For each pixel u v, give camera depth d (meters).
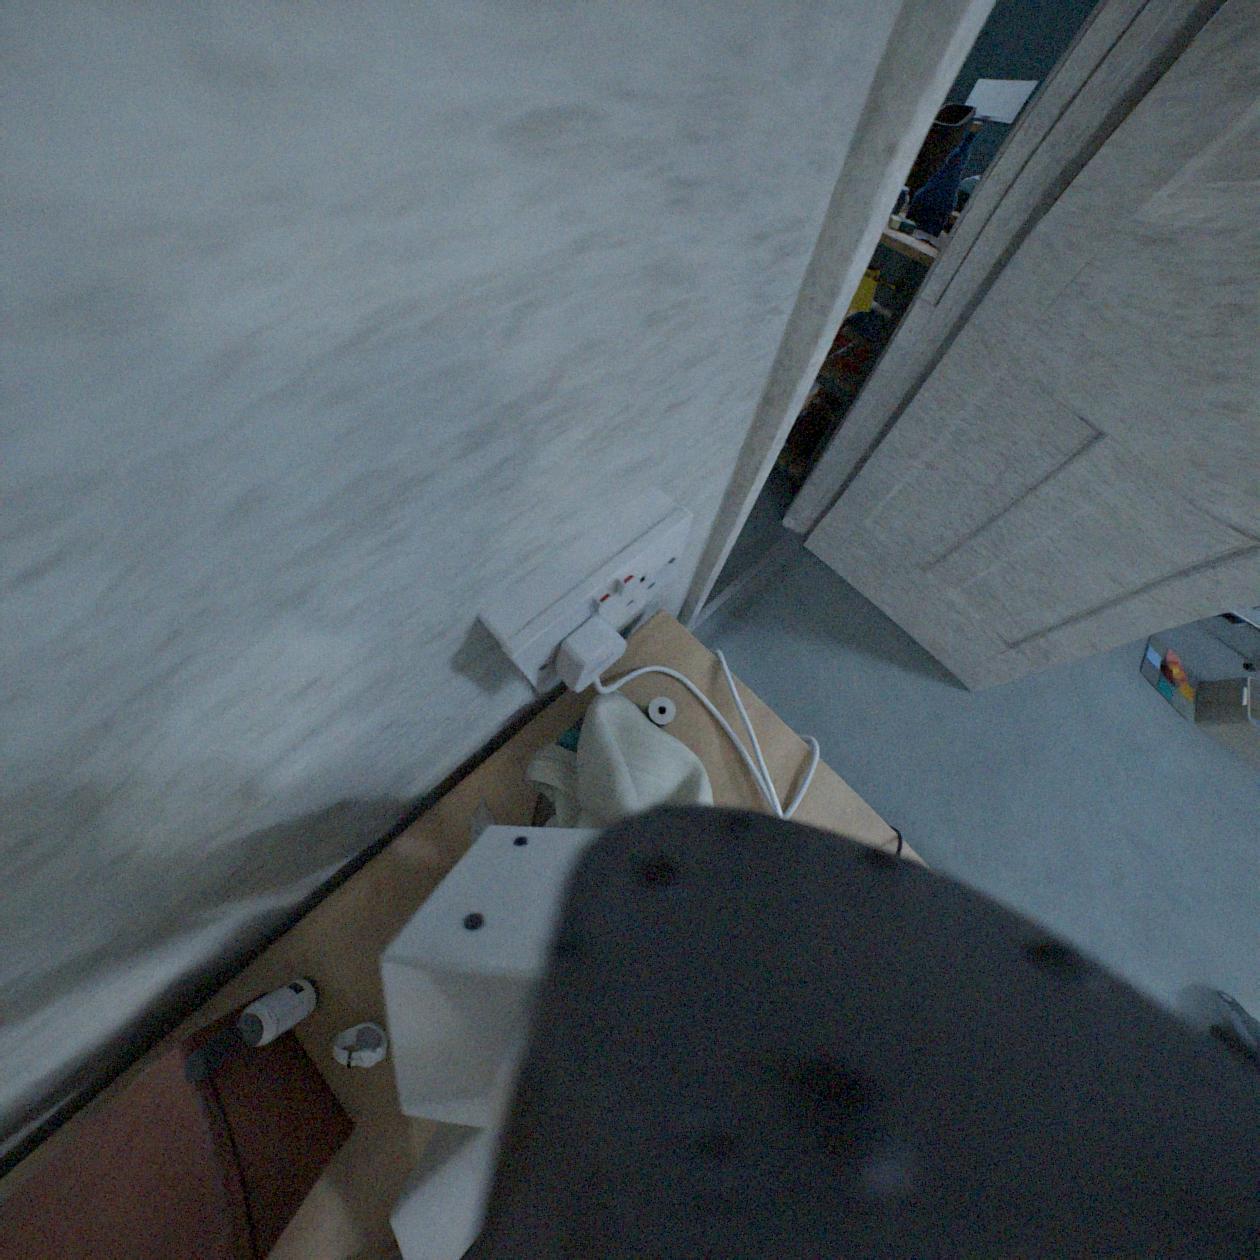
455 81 0.053
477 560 0.171
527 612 0.203
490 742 0.386
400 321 0.082
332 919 0.304
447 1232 0.167
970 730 1.112
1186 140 0.350
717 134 0.091
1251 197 0.351
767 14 0.073
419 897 0.315
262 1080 0.215
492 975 0.084
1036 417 0.616
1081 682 1.180
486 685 0.278
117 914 0.137
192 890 0.173
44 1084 0.197
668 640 0.415
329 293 0.068
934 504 0.907
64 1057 0.189
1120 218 0.387
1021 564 0.815
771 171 0.113
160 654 0.091
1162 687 1.168
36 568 0.058
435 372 0.098
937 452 0.821
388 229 0.066
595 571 0.214
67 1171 0.175
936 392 0.731
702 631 1.223
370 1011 0.277
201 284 0.051
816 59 0.088
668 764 0.329
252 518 0.089
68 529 0.058
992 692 1.162
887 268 0.753
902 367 0.775
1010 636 0.946
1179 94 0.345
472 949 0.091
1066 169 0.409
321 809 0.226
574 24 0.056
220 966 0.274
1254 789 1.025
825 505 1.218
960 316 0.627
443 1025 0.083
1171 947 0.844
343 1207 0.218
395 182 0.060
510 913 0.107
